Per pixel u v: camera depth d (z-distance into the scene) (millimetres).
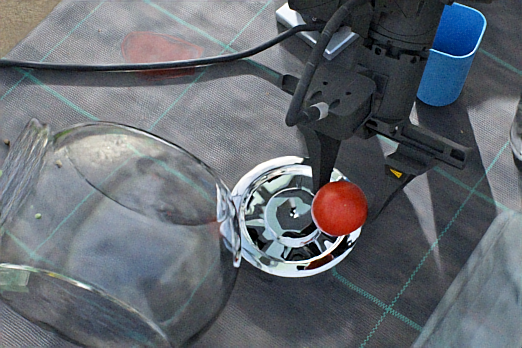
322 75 703
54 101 1002
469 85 999
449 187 937
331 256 877
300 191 914
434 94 962
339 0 721
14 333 871
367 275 892
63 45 1040
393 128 744
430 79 942
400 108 748
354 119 688
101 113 993
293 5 741
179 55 1028
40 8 2084
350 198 774
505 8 1050
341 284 888
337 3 721
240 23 1049
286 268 872
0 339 868
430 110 984
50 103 1001
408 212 925
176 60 1025
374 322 868
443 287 883
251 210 913
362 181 943
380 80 733
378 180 944
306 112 657
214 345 860
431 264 896
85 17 1059
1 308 884
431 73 933
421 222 919
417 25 717
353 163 954
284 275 871
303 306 877
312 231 892
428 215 922
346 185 784
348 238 886
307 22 1023
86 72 1020
